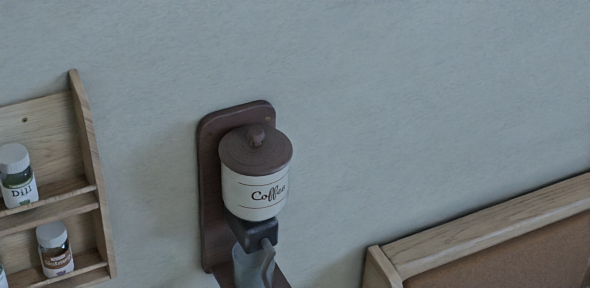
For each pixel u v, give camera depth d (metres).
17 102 1.189
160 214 1.456
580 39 1.675
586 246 2.009
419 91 1.557
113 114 1.279
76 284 1.368
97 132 1.287
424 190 1.756
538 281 1.999
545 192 1.905
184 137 1.371
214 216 1.494
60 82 1.203
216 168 1.423
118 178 1.363
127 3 1.172
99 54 1.203
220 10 1.249
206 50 1.283
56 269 1.343
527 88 1.697
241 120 1.380
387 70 1.485
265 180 1.317
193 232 1.521
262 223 1.421
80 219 1.373
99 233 1.356
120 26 1.190
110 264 1.363
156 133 1.340
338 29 1.375
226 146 1.338
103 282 1.387
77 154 1.289
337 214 1.676
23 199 1.226
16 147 1.204
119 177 1.363
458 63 1.557
